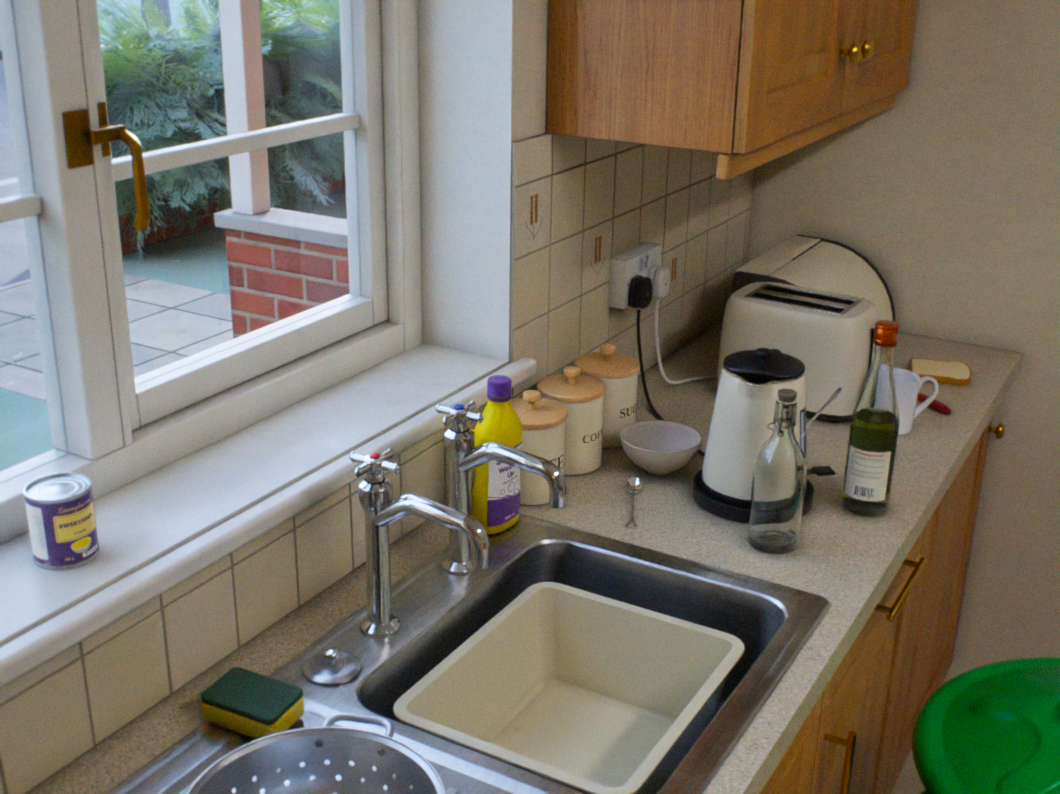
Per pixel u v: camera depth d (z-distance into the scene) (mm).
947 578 2506
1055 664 1877
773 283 2306
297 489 1500
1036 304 2510
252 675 1369
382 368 1892
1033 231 2469
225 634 1452
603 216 2110
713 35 1716
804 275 2425
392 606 1574
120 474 1486
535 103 1853
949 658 2782
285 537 1517
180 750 1294
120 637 1302
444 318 1973
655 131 1804
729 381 1792
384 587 1491
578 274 2071
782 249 2568
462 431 1589
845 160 2614
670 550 1731
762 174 2714
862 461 1807
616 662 1663
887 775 2325
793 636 1523
